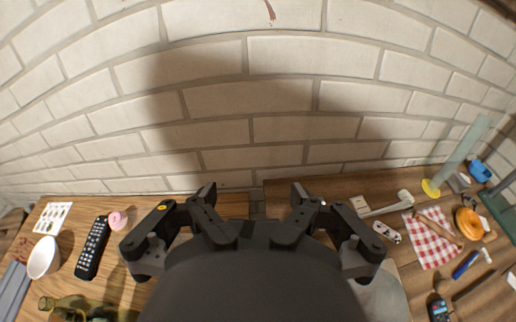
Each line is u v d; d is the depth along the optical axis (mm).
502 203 254
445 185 366
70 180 439
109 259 333
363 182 411
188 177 445
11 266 244
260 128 347
